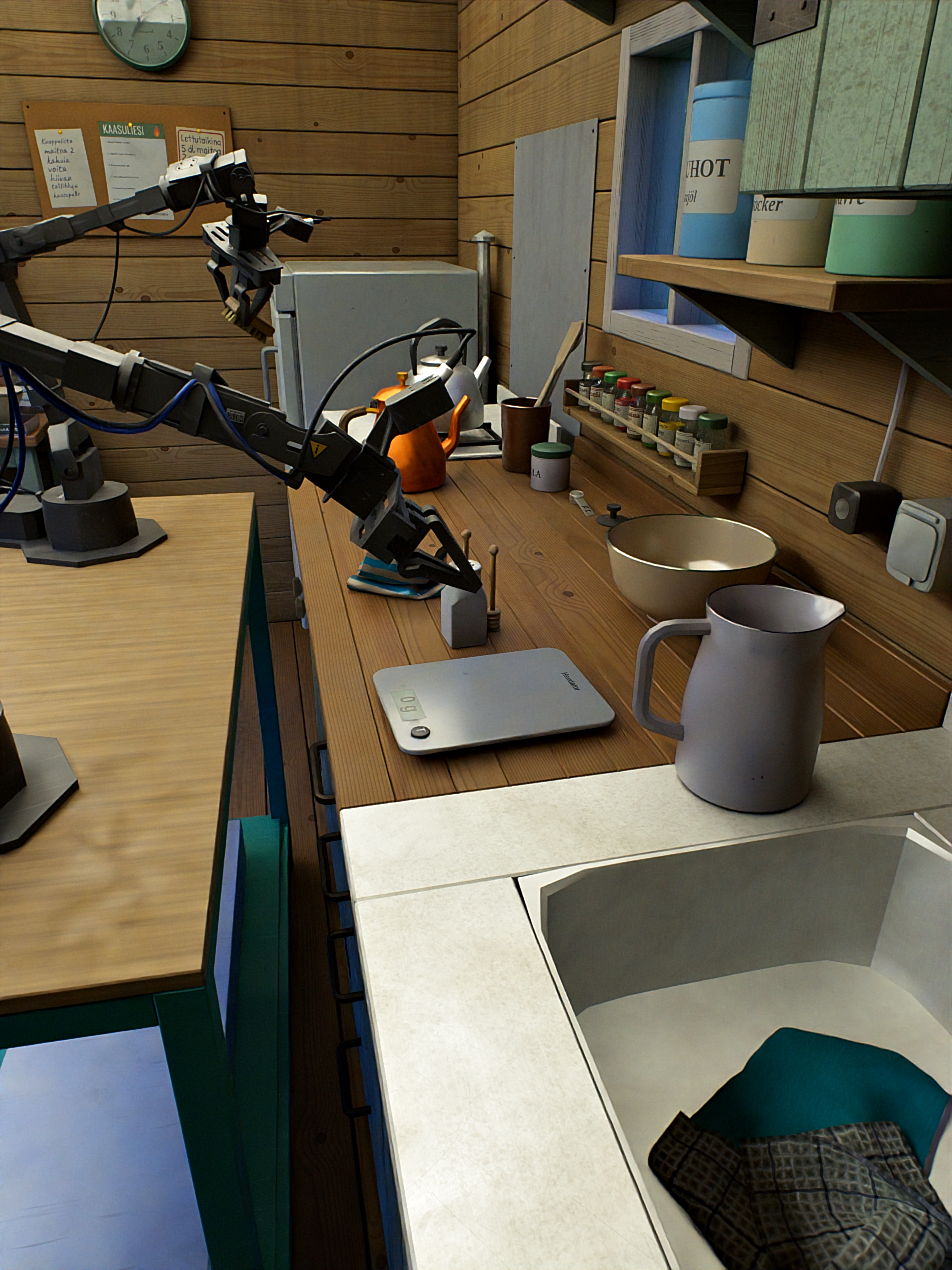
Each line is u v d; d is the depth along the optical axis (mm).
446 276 2244
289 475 669
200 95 2446
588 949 726
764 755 725
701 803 769
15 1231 1042
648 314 1557
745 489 1235
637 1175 472
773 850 733
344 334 2246
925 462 892
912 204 673
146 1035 1290
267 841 1843
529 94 1970
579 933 713
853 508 927
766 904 759
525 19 1948
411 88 2559
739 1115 656
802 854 743
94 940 632
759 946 779
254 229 1242
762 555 1105
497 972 596
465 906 652
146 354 2694
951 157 417
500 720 856
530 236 2047
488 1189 464
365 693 938
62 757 825
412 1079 522
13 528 1354
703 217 946
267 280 1269
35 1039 608
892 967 774
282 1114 1302
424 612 1128
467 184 2585
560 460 1592
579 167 1712
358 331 2251
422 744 817
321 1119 1442
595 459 1745
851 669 997
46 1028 606
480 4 2277
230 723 906
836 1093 661
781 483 1146
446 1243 440
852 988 772
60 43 2326
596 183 1648
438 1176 470
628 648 1040
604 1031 729
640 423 1456
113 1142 1142
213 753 849
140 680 979
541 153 1918
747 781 738
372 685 954
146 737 874
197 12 2366
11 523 1351
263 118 2504
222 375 2771
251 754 2403
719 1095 669
